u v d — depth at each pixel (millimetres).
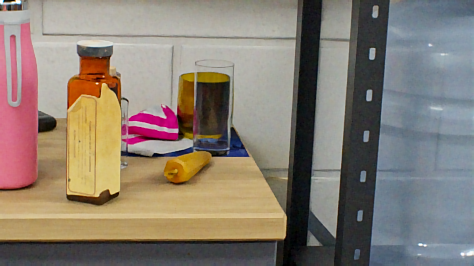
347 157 1346
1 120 1264
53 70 1628
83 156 1239
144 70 1646
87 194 1247
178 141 1527
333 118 1705
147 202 1269
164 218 1230
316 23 1656
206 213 1240
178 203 1271
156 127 1515
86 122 1228
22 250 1230
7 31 1245
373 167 1347
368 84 1320
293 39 1670
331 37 1673
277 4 1649
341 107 1702
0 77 1252
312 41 1662
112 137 1248
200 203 1274
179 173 1335
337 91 1695
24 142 1281
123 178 1357
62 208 1235
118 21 1624
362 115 1329
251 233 1249
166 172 1321
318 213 1740
